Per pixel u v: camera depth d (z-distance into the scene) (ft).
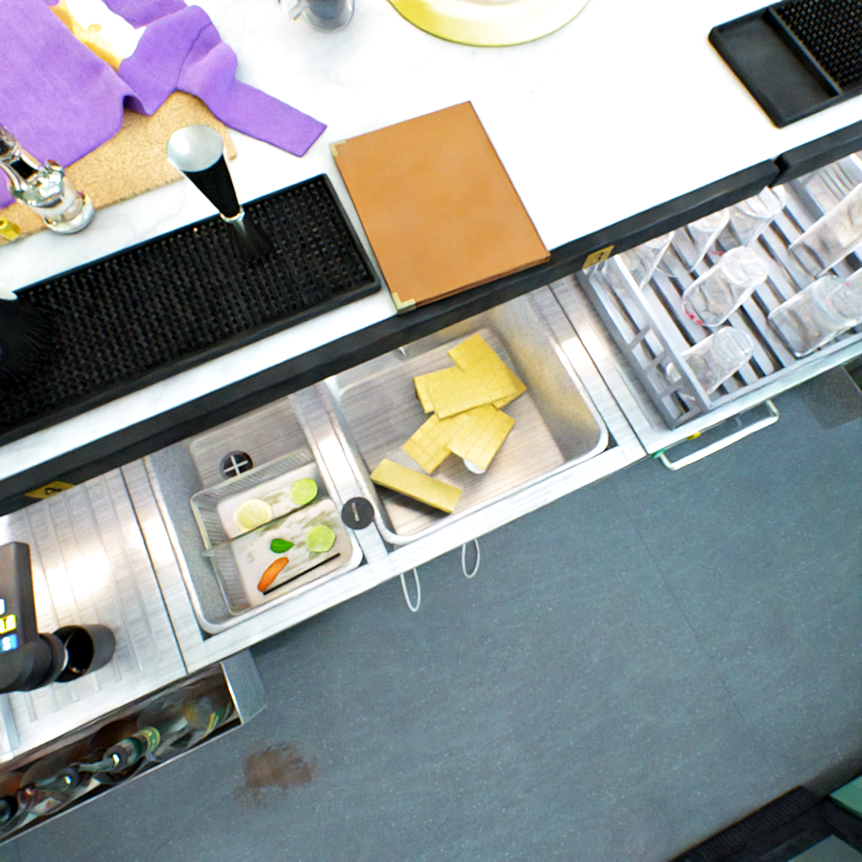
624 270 2.153
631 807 4.281
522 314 2.663
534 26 1.844
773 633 4.621
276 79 1.830
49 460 1.493
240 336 1.573
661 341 2.104
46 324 1.520
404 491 2.775
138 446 1.528
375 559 2.218
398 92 1.817
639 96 1.814
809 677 4.531
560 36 1.882
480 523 2.257
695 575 4.745
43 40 1.796
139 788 4.310
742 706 4.473
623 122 1.786
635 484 4.955
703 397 2.014
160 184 1.709
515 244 1.624
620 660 4.563
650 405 2.393
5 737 1.998
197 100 1.790
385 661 4.558
